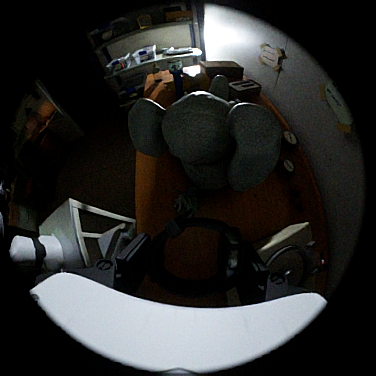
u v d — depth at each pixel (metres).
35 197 1.574
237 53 0.404
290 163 0.252
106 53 0.660
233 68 0.388
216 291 0.071
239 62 0.440
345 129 0.097
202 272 0.226
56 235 0.361
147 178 0.308
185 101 0.118
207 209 0.268
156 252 0.083
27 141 0.794
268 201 0.254
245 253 0.072
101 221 1.214
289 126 0.324
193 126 0.118
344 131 0.103
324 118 0.158
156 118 0.144
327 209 0.205
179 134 0.127
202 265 0.231
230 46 0.415
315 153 0.236
